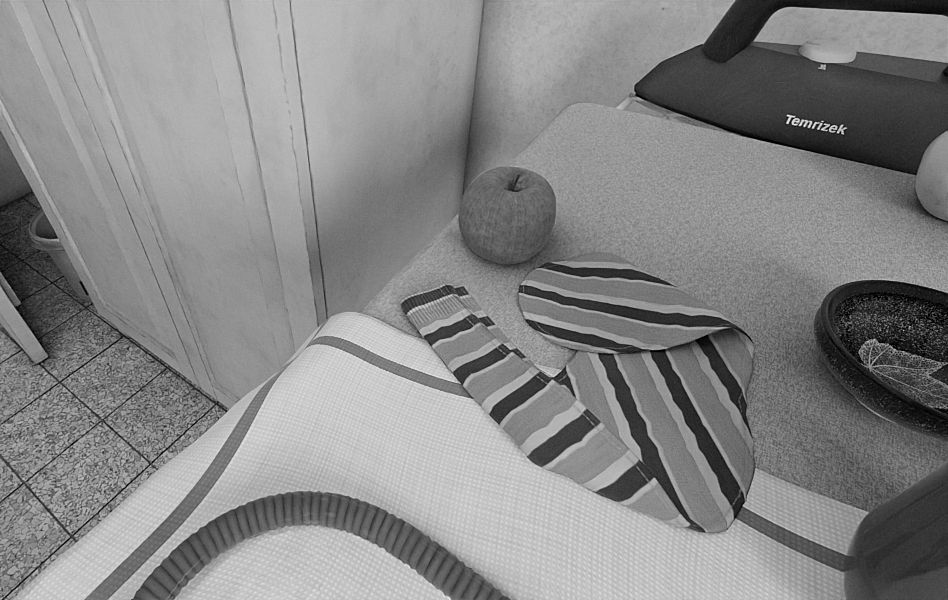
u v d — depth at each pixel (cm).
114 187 88.6
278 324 80.7
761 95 48.4
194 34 53.9
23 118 96.8
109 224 100.6
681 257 35.7
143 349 147.0
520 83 79.7
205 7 50.9
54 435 127.3
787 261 35.0
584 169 44.6
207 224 75.7
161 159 73.2
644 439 25.3
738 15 47.8
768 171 43.3
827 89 45.3
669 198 40.9
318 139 56.9
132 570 21.9
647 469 22.4
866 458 24.5
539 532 22.5
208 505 23.9
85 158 90.4
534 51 75.8
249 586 21.4
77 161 92.5
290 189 58.5
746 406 26.7
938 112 41.4
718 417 26.2
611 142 47.9
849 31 55.1
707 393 27.2
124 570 21.9
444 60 72.9
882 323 28.0
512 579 21.2
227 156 62.7
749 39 48.6
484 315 32.1
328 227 65.1
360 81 59.1
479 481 24.3
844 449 24.9
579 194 41.8
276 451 25.8
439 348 29.3
